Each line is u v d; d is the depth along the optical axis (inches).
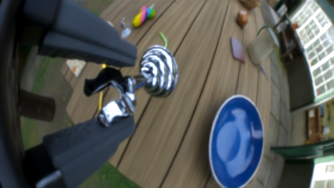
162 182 10.31
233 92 14.08
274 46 11.35
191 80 13.46
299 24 47.75
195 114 12.46
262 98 15.01
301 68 47.48
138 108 11.67
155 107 11.99
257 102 14.54
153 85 2.89
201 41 15.41
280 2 151.86
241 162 11.02
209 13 17.90
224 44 16.21
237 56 15.55
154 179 9.98
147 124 11.40
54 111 31.54
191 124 12.10
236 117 12.65
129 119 2.21
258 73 16.43
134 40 13.76
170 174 10.37
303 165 22.61
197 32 15.80
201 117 12.47
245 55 16.68
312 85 31.17
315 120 47.14
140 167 10.11
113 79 1.98
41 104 22.76
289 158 39.57
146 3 16.14
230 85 14.28
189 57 14.28
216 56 15.15
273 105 52.34
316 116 46.32
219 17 18.18
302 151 22.22
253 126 11.72
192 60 14.23
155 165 10.41
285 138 48.28
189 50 14.59
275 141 46.00
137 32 14.17
